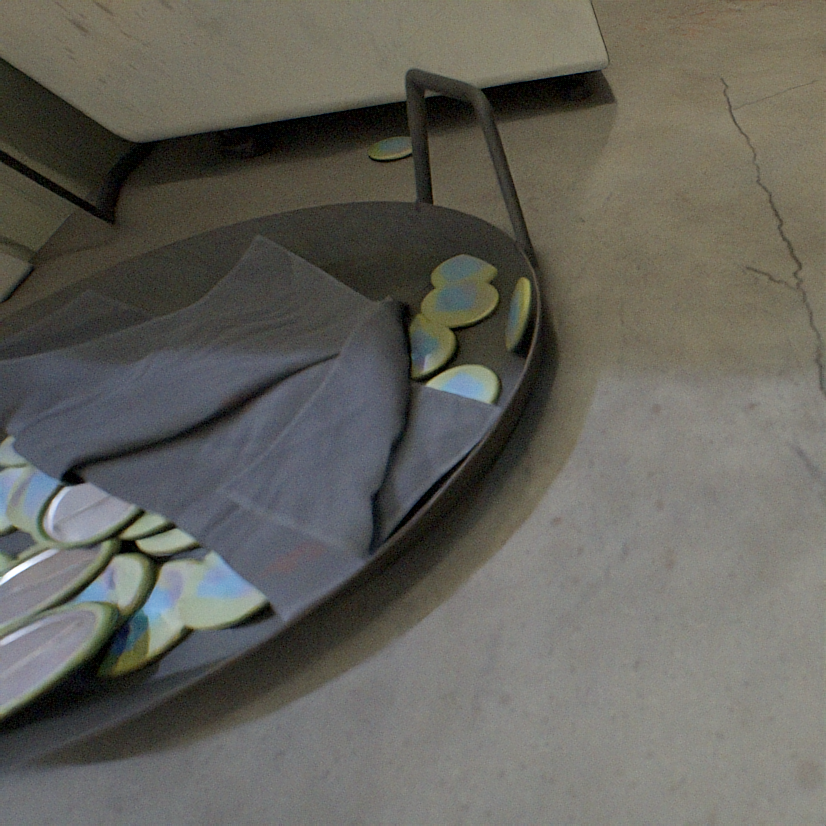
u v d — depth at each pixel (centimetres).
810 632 15.9
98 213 29.2
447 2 32.1
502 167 22.4
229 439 19.1
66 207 31.9
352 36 31.6
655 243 29.7
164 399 18.8
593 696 14.8
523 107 42.6
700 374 23.0
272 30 29.7
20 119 31.4
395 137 37.8
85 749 14.0
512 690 14.9
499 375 22.7
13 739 12.6
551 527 18.2
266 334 22.9
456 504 18.2
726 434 20.8
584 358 23.7
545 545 17.8
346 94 34.0
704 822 13.0
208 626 15.2
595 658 15.4
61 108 34.1
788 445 20.5
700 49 52.2
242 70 30.7
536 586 16.9
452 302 24.8
